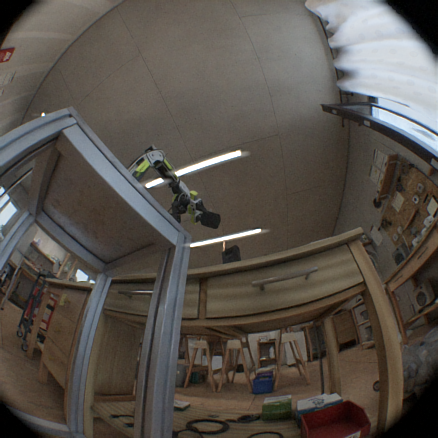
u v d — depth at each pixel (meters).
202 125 1.708
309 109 1.418
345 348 1.671
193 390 1.017
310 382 0.764
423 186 0.466
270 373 1.199
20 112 0.918
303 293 0.287
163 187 2.337
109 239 0.356
